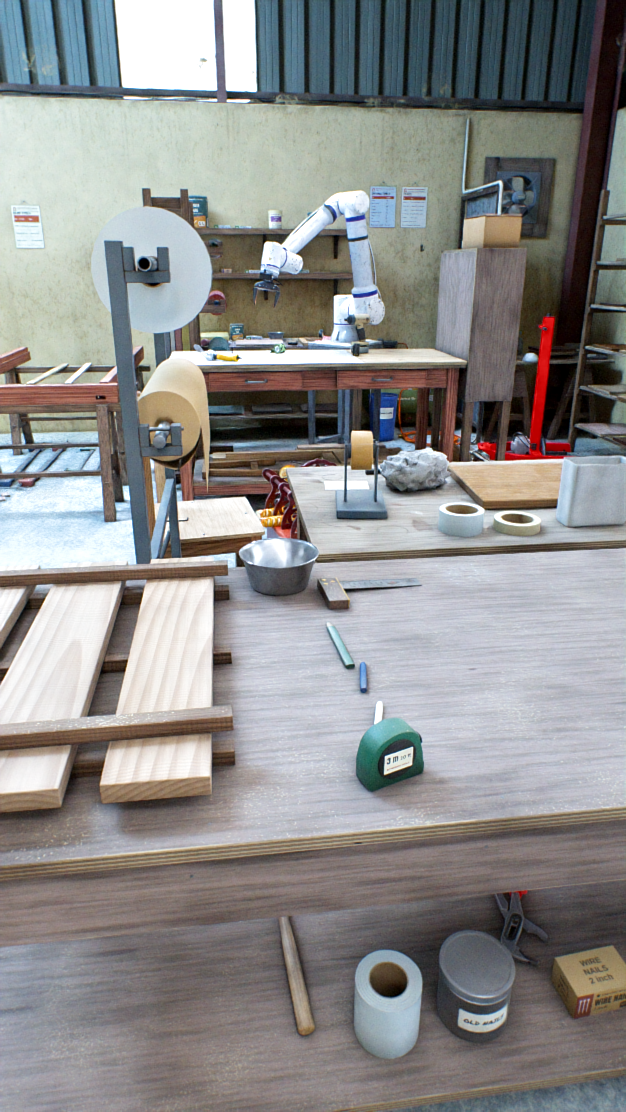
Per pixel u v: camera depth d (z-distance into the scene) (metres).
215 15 5.134
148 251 1.371
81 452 5.407
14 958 1.201
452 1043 1.071
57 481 4.671
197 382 1.811
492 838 0.755
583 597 1.222
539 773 0.795
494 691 0.950
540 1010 1.119
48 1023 1.098
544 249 6.033
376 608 1.181
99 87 5.281
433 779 0.786
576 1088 1.218
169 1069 1.035
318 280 5.888
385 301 6.019
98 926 0.729
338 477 2.030
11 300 5.644
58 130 5.267
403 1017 1.021
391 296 6.011
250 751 0.830
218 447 5.355
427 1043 1.071
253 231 5.486
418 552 1.516
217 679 0.976
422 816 0.733
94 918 0.724
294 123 5.449
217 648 1.015
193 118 5.350
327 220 4.170
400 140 5.587
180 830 0.714
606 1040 1.075
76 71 5.232
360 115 5.487
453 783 0.780
